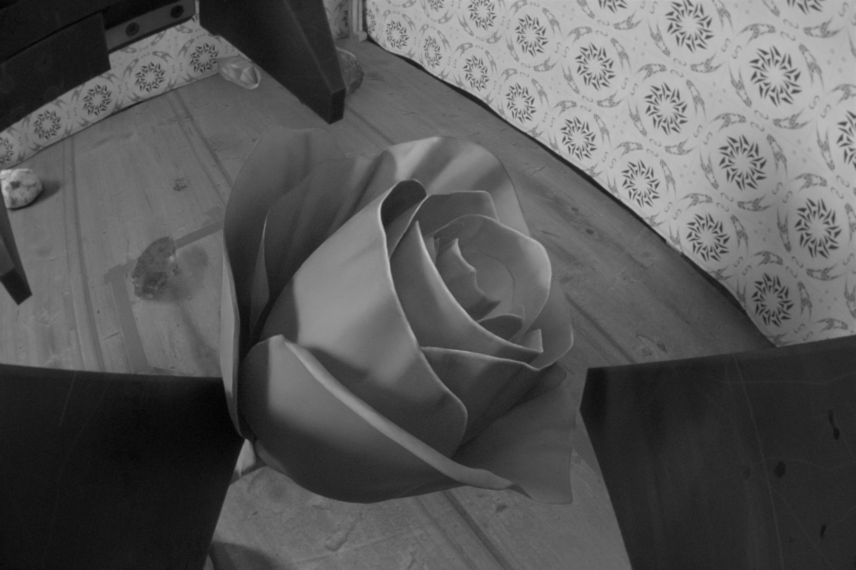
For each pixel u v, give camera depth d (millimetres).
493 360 70
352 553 302
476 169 97
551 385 91
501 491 335
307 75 129
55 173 584
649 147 488
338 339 69
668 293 464
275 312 79
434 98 698
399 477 70
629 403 72
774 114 336
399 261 75
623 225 529
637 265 488
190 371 389
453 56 697
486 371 71
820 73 273
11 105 119
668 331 433
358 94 701
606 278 474
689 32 374
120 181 562
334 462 70
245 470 103
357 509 324
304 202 89
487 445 96
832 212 315
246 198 85
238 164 579
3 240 80
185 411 70
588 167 584
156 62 686
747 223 418
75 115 643
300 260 95
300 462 75
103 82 647
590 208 544
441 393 68
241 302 92
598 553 302
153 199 536
